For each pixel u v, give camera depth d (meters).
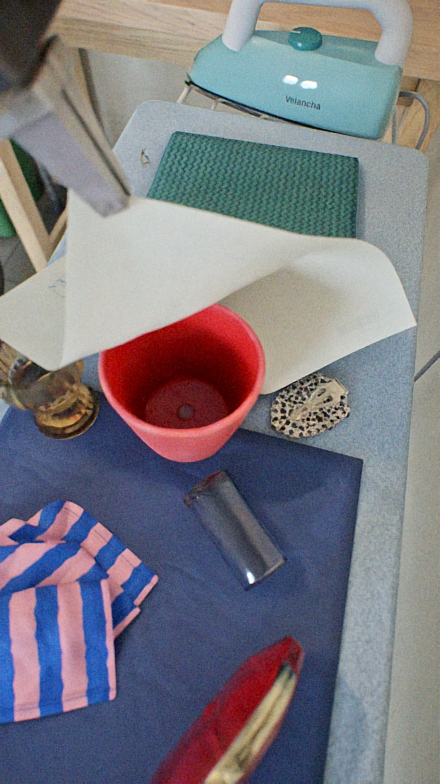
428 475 0.572
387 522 0.344
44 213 1.652
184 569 0.323
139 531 0.335
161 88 1.338
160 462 0.359
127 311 0.264
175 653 0.300
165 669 0.296
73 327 0.253
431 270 0.766
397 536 0.341
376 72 0.520
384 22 0.494
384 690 0.296
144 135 0.544
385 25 0.496
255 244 0.259
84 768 0.272
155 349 0.345
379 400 0.391
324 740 0.281
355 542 0.337
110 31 0.784
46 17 0.171
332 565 0.327
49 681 0.283
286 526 0.338
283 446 0.367
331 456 0.364
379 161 0.533
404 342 0.418
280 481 0.354
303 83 0.544
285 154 0.509
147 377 0.360
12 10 0.154
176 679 0.293
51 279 0.336
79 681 0.288
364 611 0.316
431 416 0.609
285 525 0.339
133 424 0.273
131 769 0.272
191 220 0.244
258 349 0.296
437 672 0.437
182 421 0.366
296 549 0.331
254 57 0.550
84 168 0.208
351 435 0.375
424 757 0.423
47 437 0.366
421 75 0.675
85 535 0.331
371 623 0.313
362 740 0.283
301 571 0.324
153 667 0.296
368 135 0.561
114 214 0.234
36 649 0.281
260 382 0.285
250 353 0.307
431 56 0.652
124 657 0.298
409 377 0.403
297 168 0.496
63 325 0.305
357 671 0.300
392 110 0.532
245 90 0.578
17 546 0.303
